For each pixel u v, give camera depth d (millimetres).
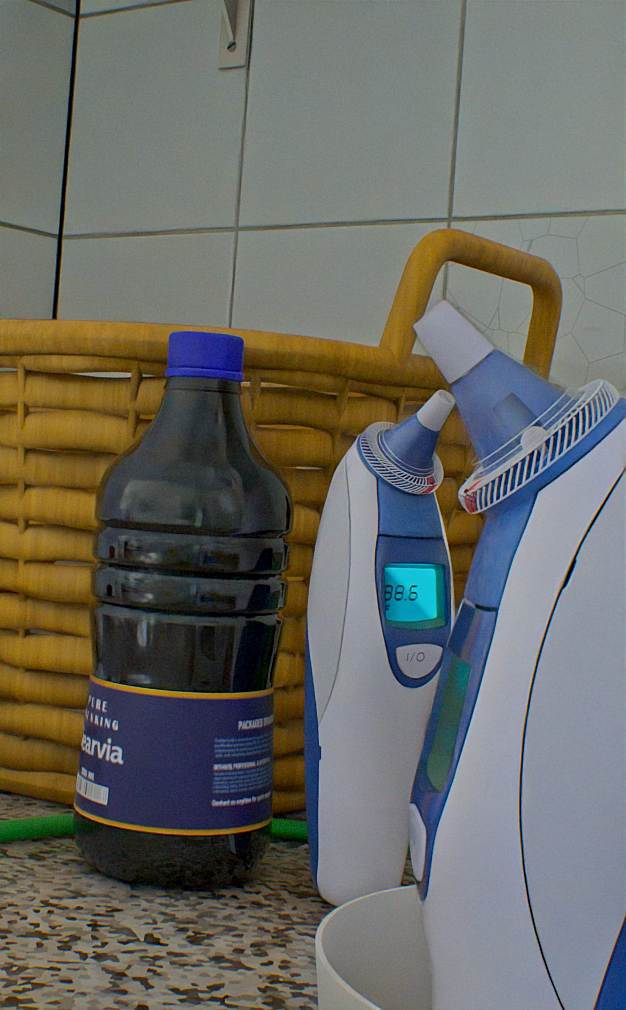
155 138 976
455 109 845
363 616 421
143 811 440
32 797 552
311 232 899
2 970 365
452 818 198
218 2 950
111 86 1002
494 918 196
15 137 985
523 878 194
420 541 433
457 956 201
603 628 195
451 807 198
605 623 195
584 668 194
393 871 432
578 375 792
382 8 876
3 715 552
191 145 958
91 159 1010
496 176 826
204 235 948
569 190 800
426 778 217
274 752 540
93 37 1014
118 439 506
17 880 444
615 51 787
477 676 200
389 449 432
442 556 438
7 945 384
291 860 490
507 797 194
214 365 459
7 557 536
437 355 212
